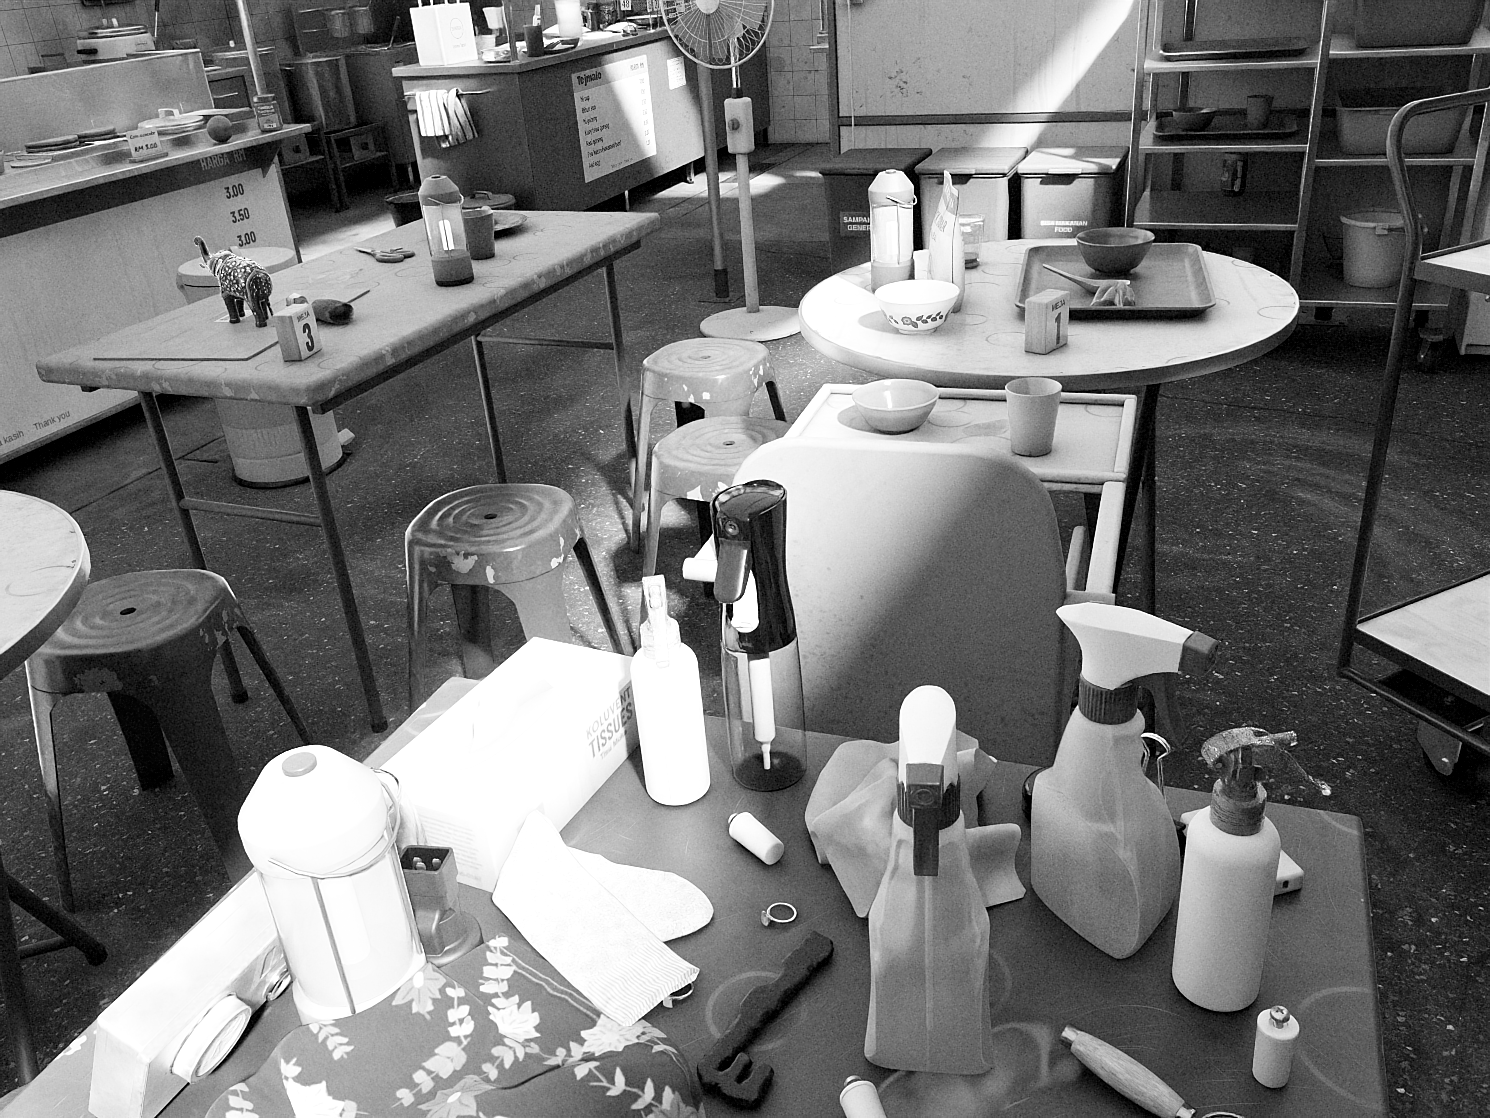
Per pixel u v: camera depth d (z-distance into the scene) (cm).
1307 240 404.7
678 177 745.3
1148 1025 72.1
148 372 205.2
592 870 86.0
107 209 378.8
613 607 275.0
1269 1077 67.4
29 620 127.9
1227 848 67.6
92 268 376.2
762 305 483.3
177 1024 66.2
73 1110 72.3
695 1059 72.3
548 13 851.4
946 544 116.9
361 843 66.5
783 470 118.6
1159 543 283.4
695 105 712.3
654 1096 67.7
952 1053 68.9
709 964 78.8
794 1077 70.6
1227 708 224.8
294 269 263.9
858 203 414.9
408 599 212.3
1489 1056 155.5
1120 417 157.1
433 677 254.1
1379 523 284.4
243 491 351.0
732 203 664.2
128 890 202.0
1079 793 74.9
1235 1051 70.1
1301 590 260.2
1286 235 406.4
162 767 227.4
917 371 179.2
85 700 255.9
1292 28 380.0
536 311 499.1
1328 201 397.4
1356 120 344.6
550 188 580.5
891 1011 68.4
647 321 474.9
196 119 408.0
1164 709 70.7
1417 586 258.3
